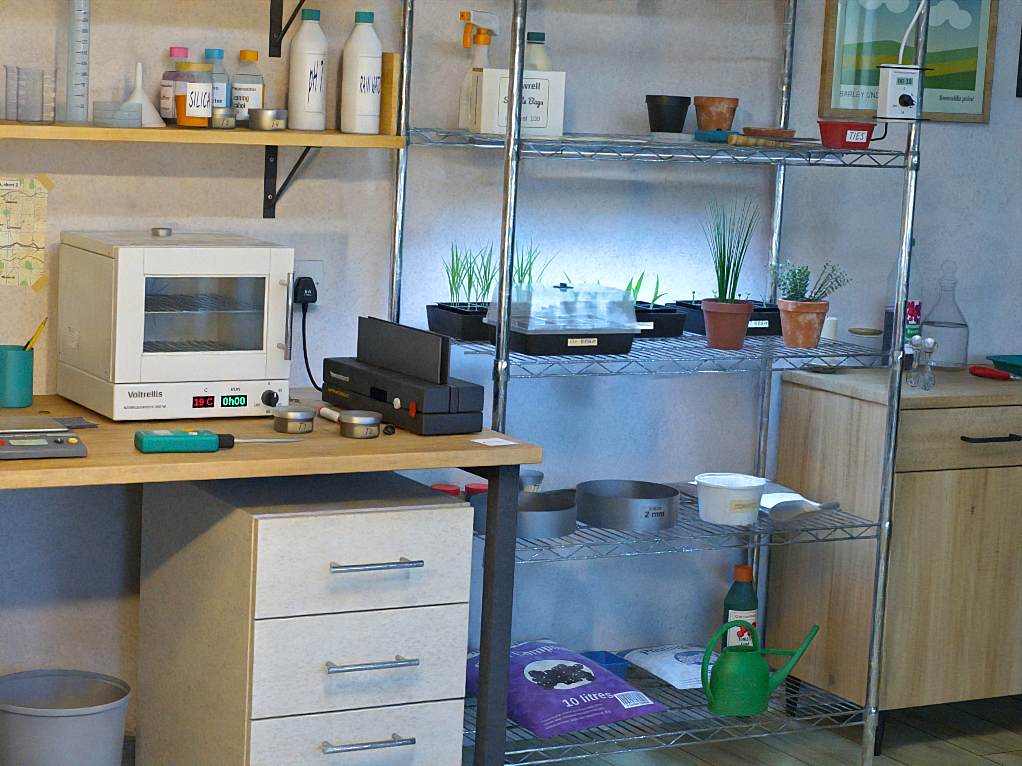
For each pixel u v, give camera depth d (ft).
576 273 15.497
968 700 17.326
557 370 15.536
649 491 14.976
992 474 15.721
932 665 15.710
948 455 15.506
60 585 14.041
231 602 12.638
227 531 12.662
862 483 15.617
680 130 15.151
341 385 13.699
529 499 14.647
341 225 14.603
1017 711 17.093
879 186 16.628
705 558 16.360
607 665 15.403
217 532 12.787
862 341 16.759
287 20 14.222
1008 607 15.970
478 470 13.072
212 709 12.915
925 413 15.356
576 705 14.320
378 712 12.830
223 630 12.747
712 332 14.589
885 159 16.619
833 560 15.916
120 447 12.112
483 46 14.388
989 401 15.595
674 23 15.585
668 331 15.033
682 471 16.154
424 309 14.978
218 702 12.836
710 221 15.962
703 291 16.018
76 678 13.395
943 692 15.794
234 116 13.618
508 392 15.376
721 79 15.835
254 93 13.931
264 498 12.814
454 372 15.154
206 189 14.126
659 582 16.197
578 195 15.416
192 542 13.113
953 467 15.543
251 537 12.374
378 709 12.828
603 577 15.962
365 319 13.756
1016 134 17.178
